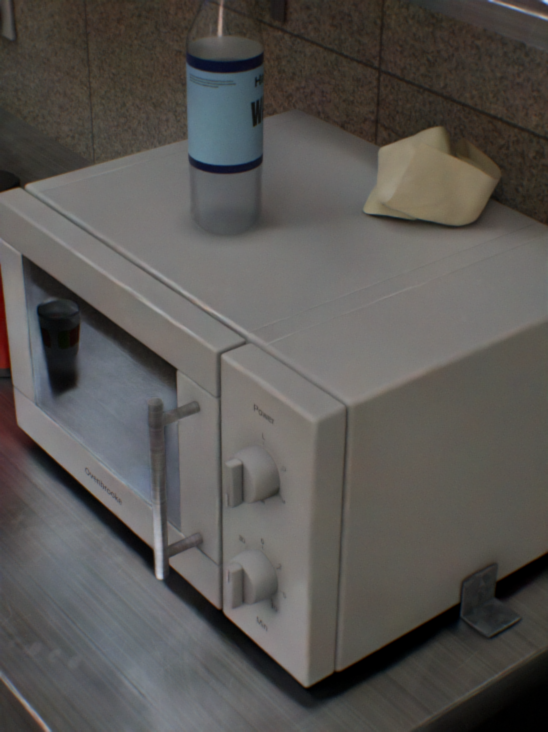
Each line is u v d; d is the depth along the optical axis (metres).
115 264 1.120
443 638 1.132
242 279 1.096
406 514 1.042
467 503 1.089
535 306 1.063
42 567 1.204
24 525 1.254
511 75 1.286
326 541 0.994
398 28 1.389
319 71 1.513
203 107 1.100
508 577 1.198
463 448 1.053
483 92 1.322
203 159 1.124
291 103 1.573
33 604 1.162
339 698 1.072
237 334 1.026
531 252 1.142
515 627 1.144
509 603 1.169
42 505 1.280
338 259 1.127
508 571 1.176
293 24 1.524
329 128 1.372
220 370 1.016
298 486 0.972
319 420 0.932
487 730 1.155
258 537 1.042
